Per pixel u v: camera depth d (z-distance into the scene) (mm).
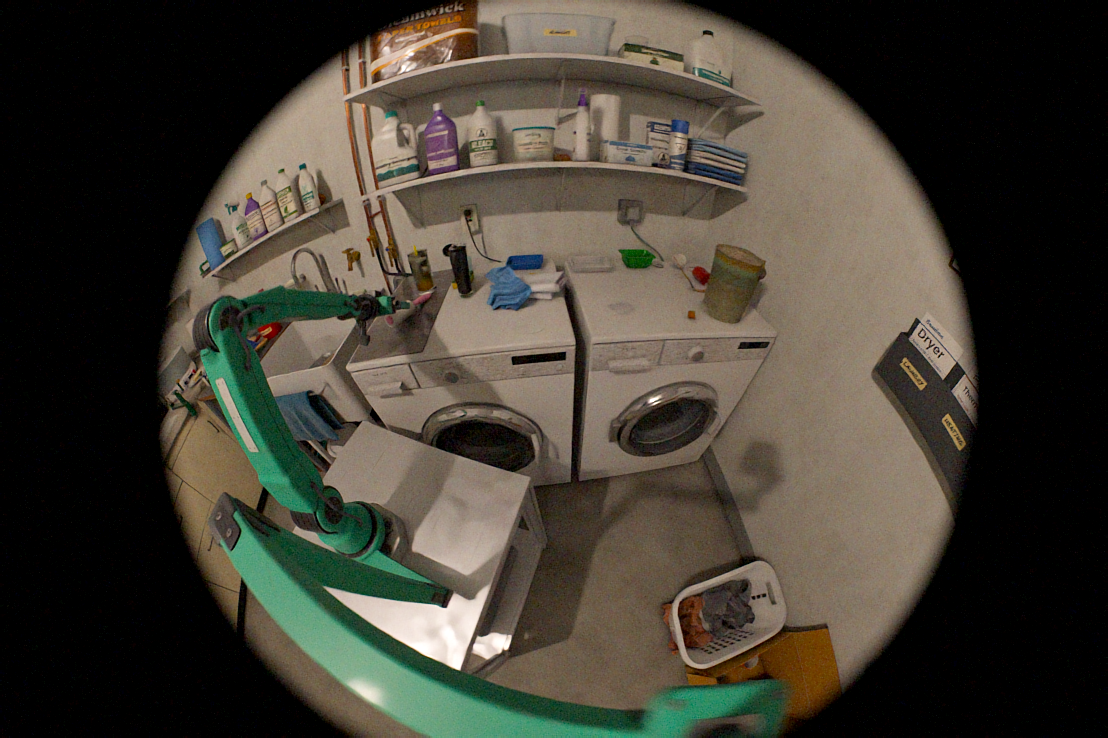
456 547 523
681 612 913
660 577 1065
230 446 872
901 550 313
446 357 711
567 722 51
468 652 386
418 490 608
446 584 464
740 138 716
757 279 711
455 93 602
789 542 793
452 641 381
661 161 799
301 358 1089
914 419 318
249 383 210
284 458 263
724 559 1090
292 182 566
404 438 710
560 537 1213
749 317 854
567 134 807
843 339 574
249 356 203
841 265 520
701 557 1112
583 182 971
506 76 550
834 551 566
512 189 958
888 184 258
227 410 197
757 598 912
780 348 863
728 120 723
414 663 64
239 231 559
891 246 331
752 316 861
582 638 889
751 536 1038
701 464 1466
